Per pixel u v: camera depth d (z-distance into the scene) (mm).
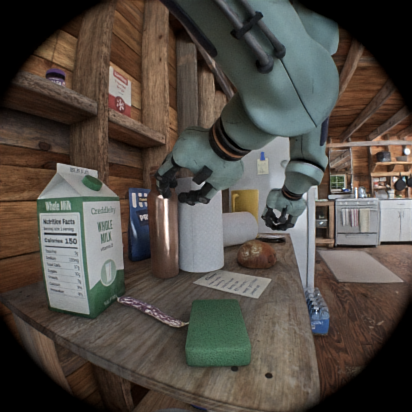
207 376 181
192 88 1336
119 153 879
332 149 4057
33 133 534
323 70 149
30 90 400
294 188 488
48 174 585
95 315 285
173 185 424
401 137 3332
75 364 618
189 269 480
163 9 945
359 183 4007
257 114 176
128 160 933
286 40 122
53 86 451
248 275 445
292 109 166
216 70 1657
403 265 2284
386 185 3532
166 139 973
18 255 502
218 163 267
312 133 362
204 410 648
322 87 155
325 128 358
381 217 3408
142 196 636
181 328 264
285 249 660
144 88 1004
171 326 269
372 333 1166
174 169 317
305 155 412
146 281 433
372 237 3291
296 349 209
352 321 1361
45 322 262
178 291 381
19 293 346
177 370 190
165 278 448
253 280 416
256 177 1806
